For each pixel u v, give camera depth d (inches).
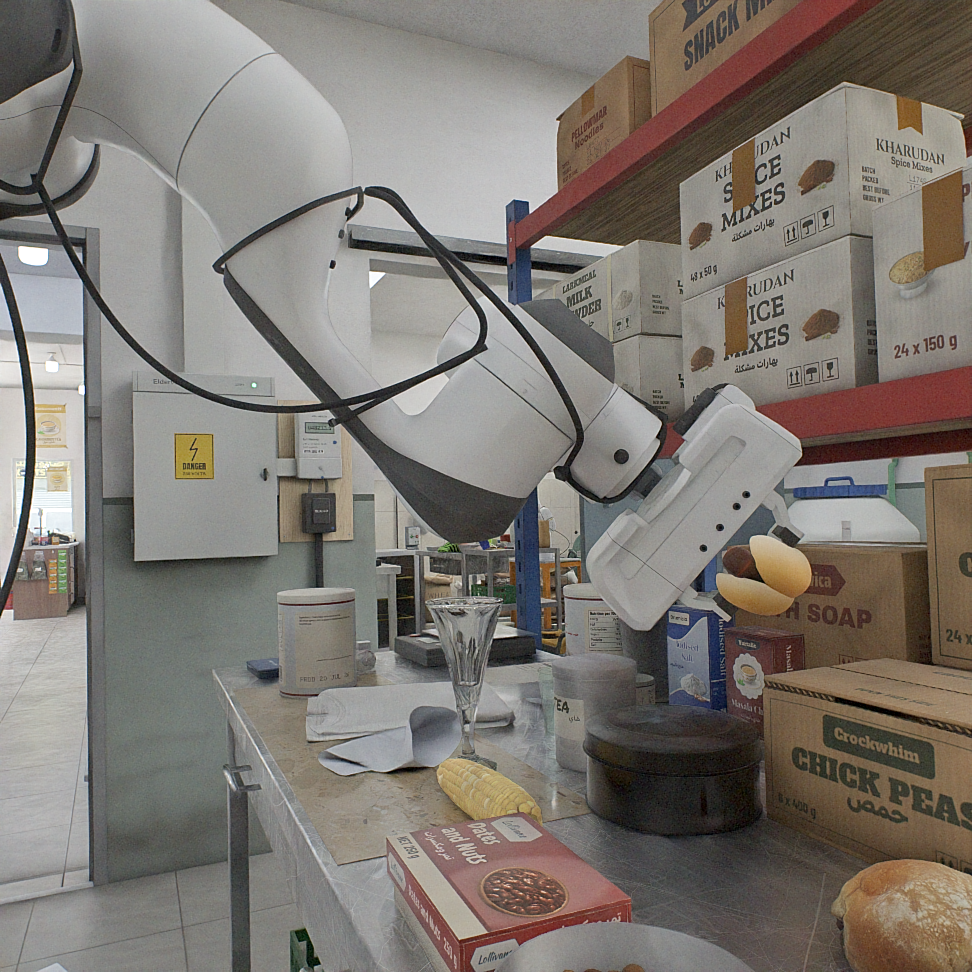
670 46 57.78
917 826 23.18
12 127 17.73
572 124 68.23
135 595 100.93
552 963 17.61
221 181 18.83
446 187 120.83
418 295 261.31
